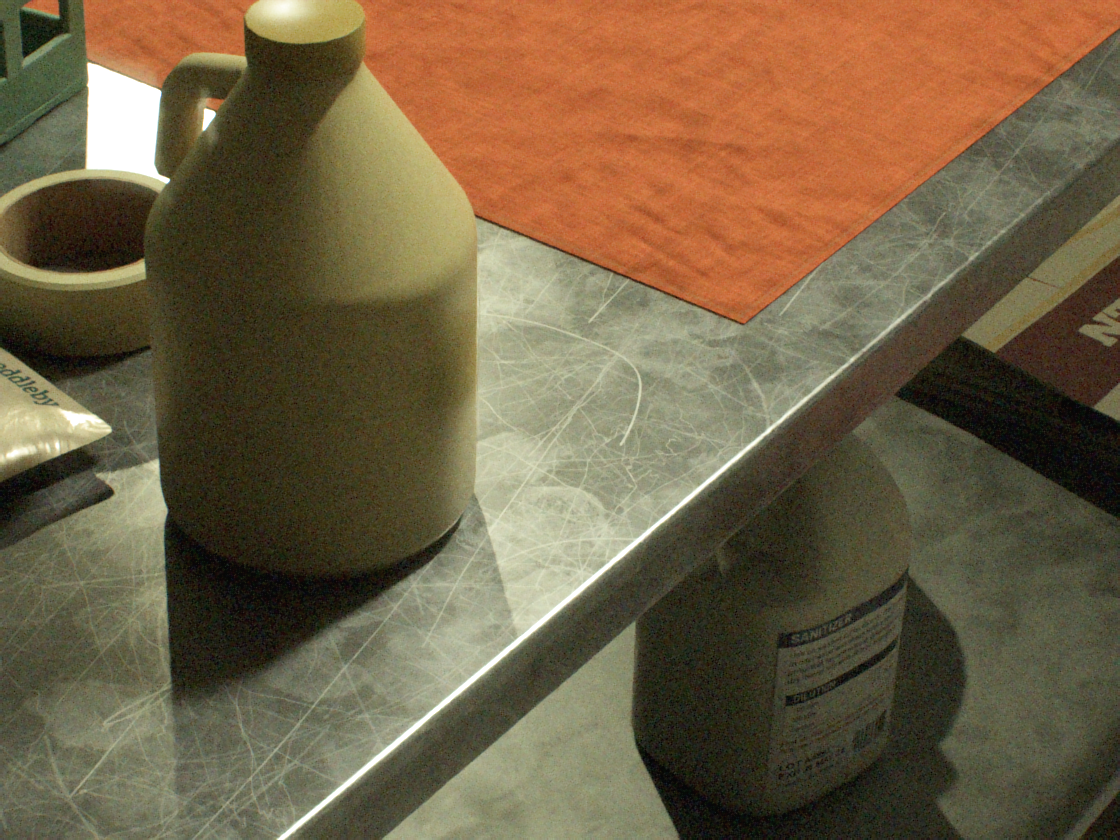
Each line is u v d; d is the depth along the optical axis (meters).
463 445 1.051
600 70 1.370
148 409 1.132
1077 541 2.131
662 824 1.871
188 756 0.966
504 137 1.314
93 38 1.387
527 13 1.417
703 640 1.813
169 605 1.033
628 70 1.371
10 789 0.949
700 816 1.878
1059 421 2.229
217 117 0.991
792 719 1.824
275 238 0.971
